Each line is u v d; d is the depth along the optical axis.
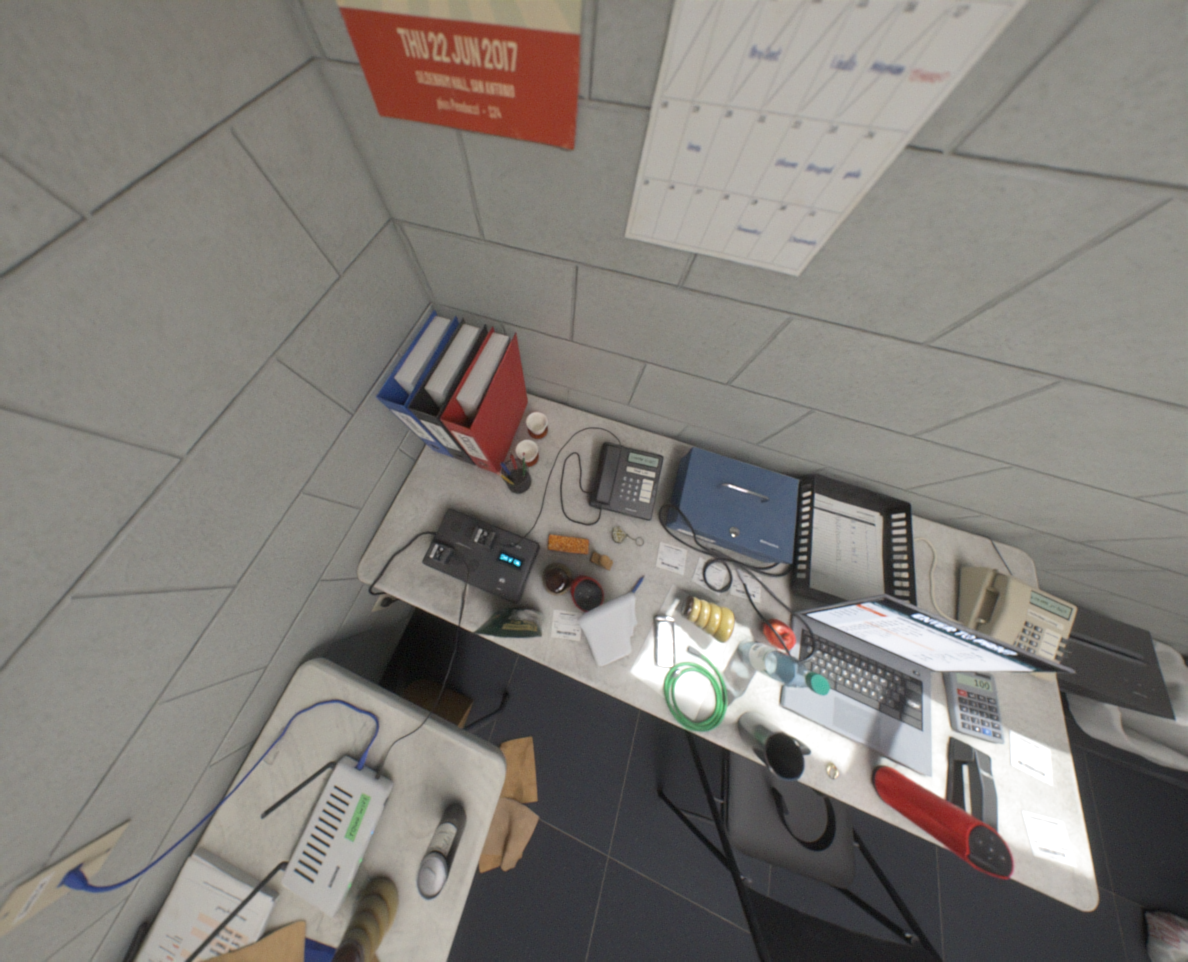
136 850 0.533
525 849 1.137
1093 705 0.975
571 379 0.883
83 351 0.314
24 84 0.246
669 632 0.731
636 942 1.046
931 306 0.414
